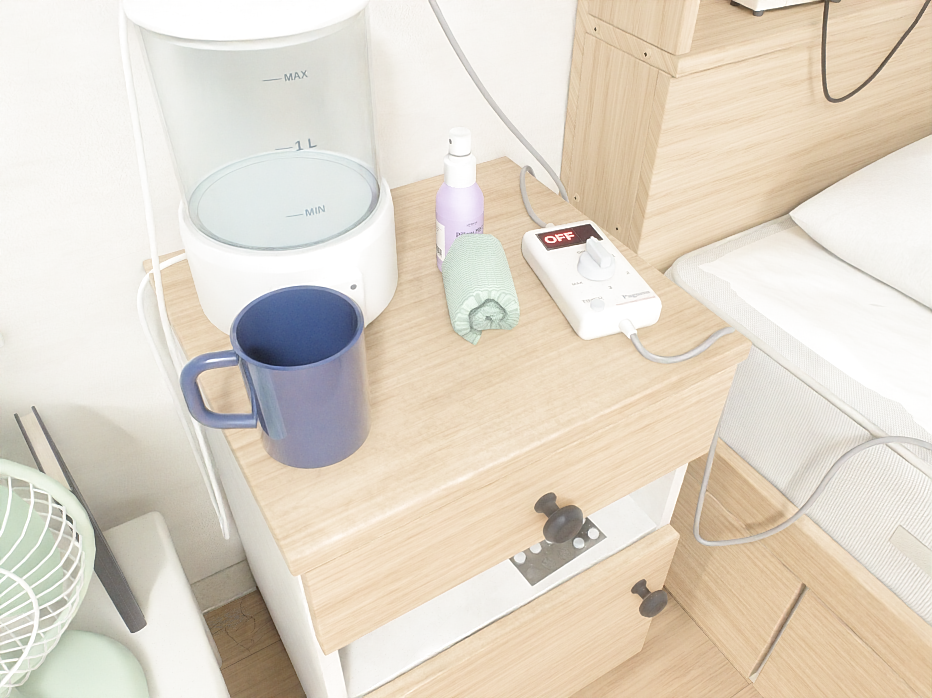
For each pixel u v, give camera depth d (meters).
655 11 0.684
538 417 0.544
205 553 0.970
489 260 0.599
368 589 0.525
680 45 0.677
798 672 0.832
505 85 0.789
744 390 0.783
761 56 0.742
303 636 0.629
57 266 0.654
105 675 0.633
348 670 0.671
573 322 0.601
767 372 0.747
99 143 0.614
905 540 0.669
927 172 0.772
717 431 0.705
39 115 0.579
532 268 0.665
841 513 0.726
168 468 0.854
